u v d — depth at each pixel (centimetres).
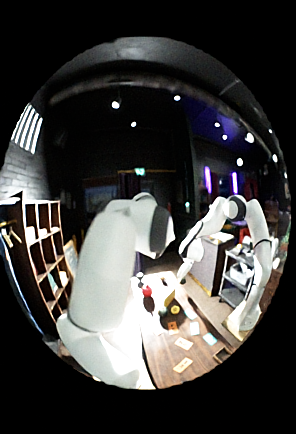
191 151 272.5
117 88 137.3
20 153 73.5
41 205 126.3
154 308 70.6
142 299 80.8
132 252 20.9
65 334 13.0
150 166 386.5
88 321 13.3
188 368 21.3
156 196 395.6
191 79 138.7
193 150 273.5
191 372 17.2
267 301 38.3
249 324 22.7
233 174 463.1
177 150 346.5
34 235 95.0
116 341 108.8
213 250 174.1
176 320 57.2
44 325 68.9
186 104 224.5
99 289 15.5
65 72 68.9
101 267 16.6
